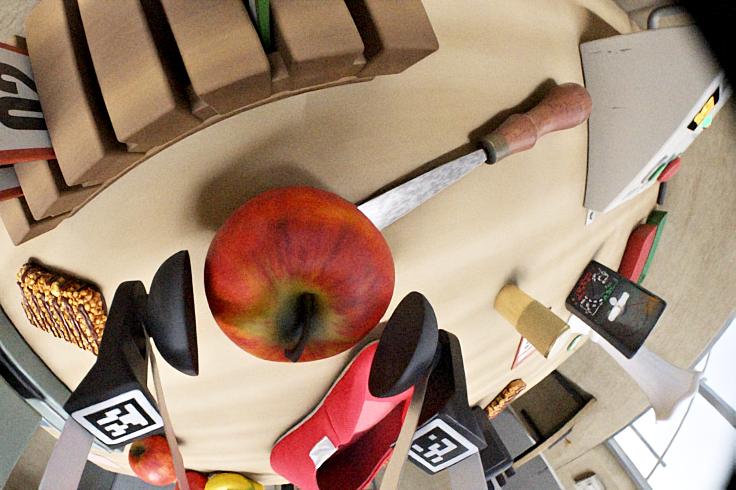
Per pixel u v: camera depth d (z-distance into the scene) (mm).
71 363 156
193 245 111
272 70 57
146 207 99
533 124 59
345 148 92
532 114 60
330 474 202
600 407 264
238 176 96
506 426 936
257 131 87
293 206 58
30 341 143
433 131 86
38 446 476
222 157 92
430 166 95
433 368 64
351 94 79
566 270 134
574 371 421
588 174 81
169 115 53
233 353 147
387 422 179
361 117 85
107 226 101
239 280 57
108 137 54
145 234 106
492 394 235
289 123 86
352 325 65
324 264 57
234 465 266
